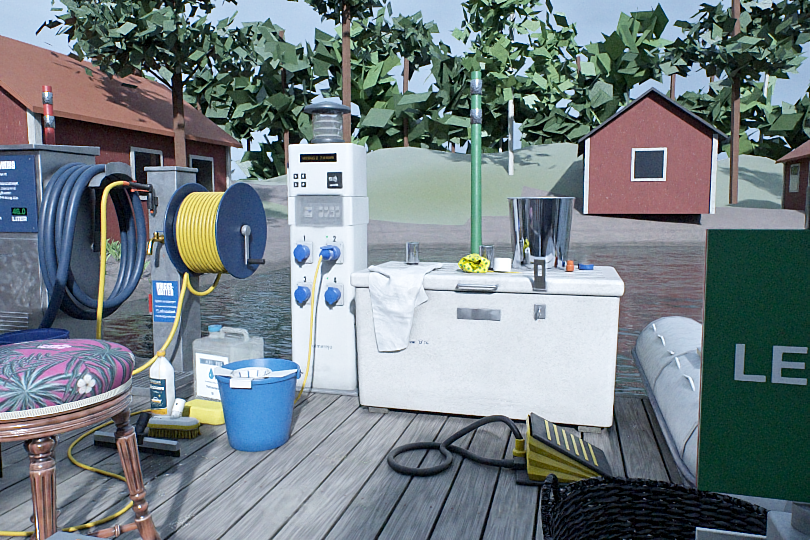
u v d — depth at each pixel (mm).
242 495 1718
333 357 2651
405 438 2133
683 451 1521
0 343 2485
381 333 2307
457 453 2005
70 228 2750
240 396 1976
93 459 1967
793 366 358
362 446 2064
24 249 2911
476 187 3835
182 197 2825
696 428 1501
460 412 2286
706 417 373
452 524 1560
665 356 2130
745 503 1151
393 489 1750
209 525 1557
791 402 360
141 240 3215
